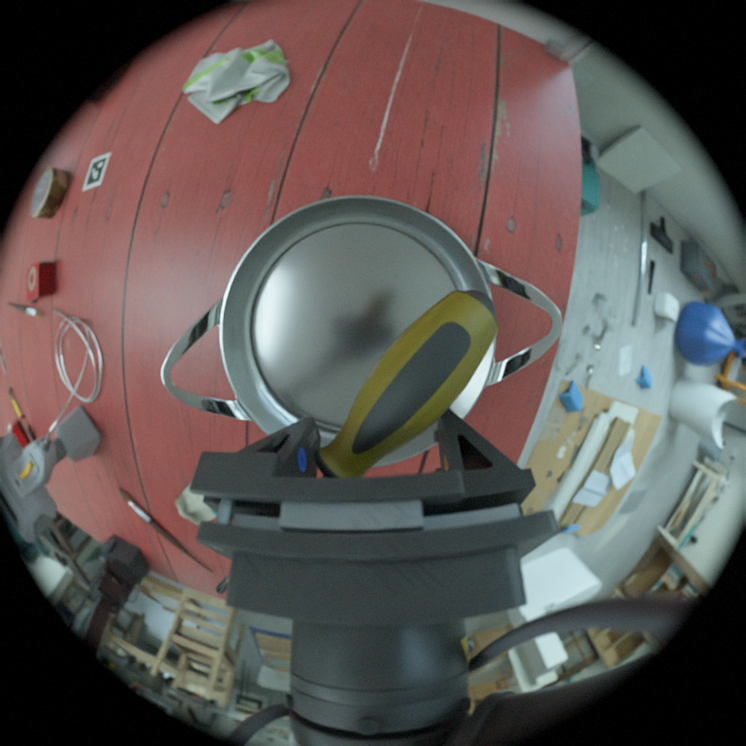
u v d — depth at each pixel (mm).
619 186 914
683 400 1153
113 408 344
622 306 1095
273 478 81
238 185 277
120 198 256
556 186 290
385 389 111
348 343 336
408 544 64
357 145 273
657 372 1215
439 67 234
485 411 372
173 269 299
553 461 1298
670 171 593
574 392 1140
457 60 228
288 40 203
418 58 229
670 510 1723
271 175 278
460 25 197
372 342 337
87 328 289
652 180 737
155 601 1586
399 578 60
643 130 496
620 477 1187
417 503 75
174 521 409
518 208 301
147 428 356
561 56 196
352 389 351
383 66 234
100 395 336
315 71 231
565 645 2437
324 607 56
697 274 912
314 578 62
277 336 329
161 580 1524
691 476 1622
